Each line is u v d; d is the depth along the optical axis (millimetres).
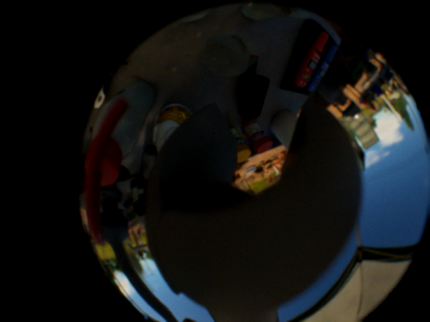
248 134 214
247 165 2701
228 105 142
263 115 218
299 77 100
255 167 3297
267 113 217
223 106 139
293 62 73
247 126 211
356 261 275
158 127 62
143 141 78
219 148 68
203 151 53
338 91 533
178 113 83
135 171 96
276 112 227
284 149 3169
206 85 82
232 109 156
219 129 62
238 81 101
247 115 158
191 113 107
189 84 65
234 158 97
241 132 244
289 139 237
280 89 148
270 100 174
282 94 165
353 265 260
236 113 172
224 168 84
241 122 207
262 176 5843
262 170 3841
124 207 97
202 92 90
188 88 70
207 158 58
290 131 226
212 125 51
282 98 179
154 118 68
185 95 77
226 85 99
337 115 2315
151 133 82
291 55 59
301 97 192
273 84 129
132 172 89
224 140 71
